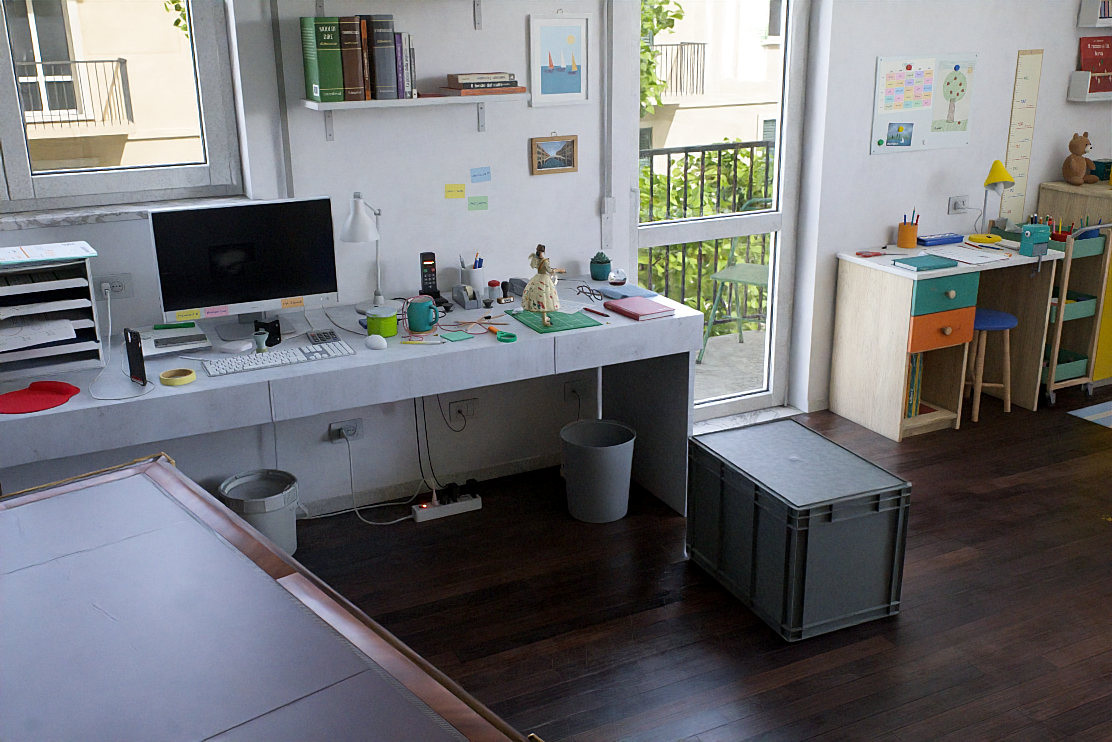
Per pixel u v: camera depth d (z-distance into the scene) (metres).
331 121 3.589
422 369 3.227
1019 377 4.906
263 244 3.407
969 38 4.709
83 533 2.149
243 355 3.247
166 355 3.257
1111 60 5.082
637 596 3.378
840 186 4.618
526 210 3.996
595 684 2.942
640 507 3.978
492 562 3.597
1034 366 4.823
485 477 4.220
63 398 2.891
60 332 3.025
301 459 3.872
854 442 4.544
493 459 4.226
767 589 3.197
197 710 1.599
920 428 4.616
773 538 3.128
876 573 3.183
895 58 4.549
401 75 3.451
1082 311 4.848
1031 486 4.113
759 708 2.833
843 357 4.764
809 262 4.710
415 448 4.062
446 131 3.777
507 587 3.440
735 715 2.807
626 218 4.194
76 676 1.686
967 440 4.551
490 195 3.916
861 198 4.687
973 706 2.833
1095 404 4.939
